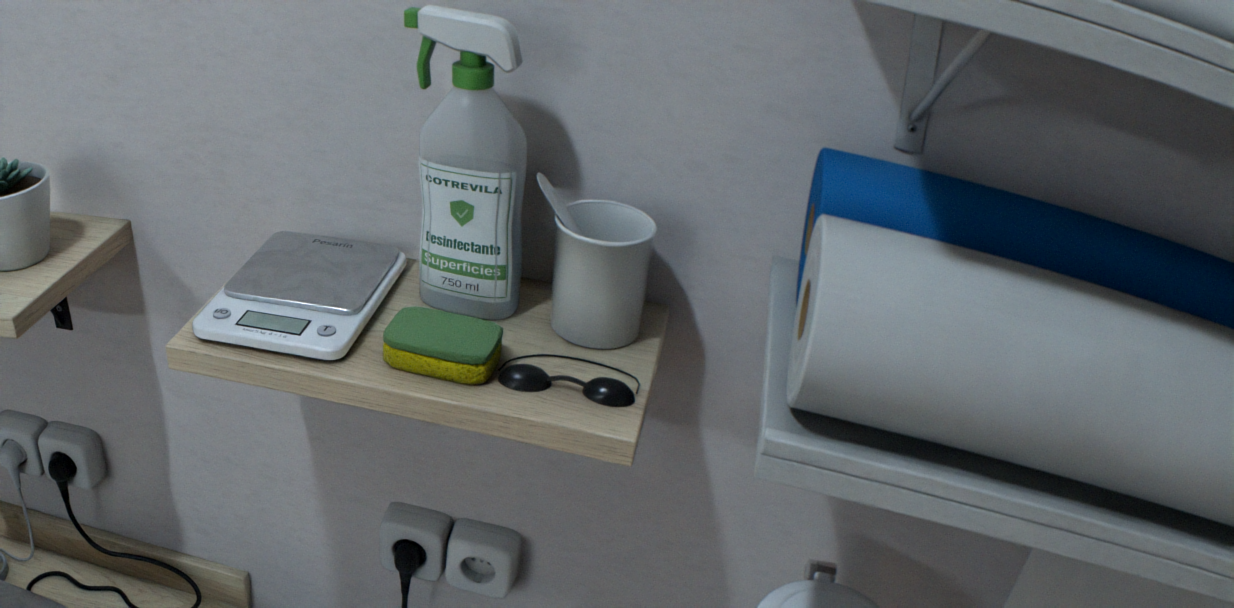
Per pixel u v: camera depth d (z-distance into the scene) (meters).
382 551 1.183
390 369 0.832
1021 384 0.488
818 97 0.691
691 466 0.957
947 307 0.507
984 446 0.531
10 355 1.340
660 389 0.926
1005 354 0.490
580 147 0.825
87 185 1.110
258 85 0.939
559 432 0.756
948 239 0.588
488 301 0.862
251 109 0.959
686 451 0.950
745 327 0.844
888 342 0.526
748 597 1.011
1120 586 0.620
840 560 0.925
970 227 0.580
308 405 1.154
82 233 1.097
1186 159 0.528
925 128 0.653
